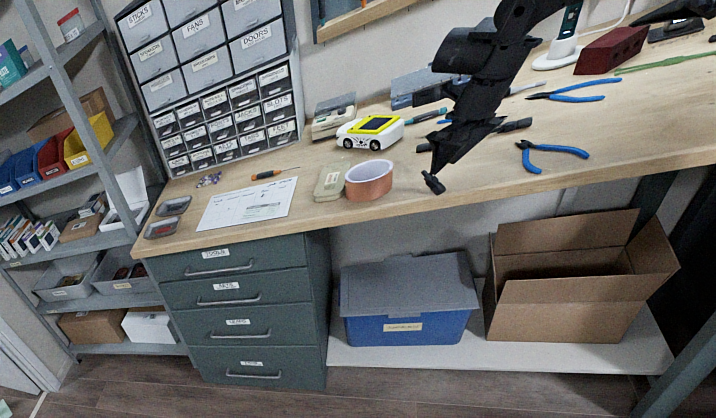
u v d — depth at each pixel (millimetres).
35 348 2198
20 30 1372
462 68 627
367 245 1492
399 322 1239
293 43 1038
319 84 1159
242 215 1045
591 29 871
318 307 1230
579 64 788
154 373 2046
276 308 1201
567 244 1093
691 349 854
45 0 1268
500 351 1168
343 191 905
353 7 993
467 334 1246
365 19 971
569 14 793
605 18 865
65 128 1424
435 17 963
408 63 1048
